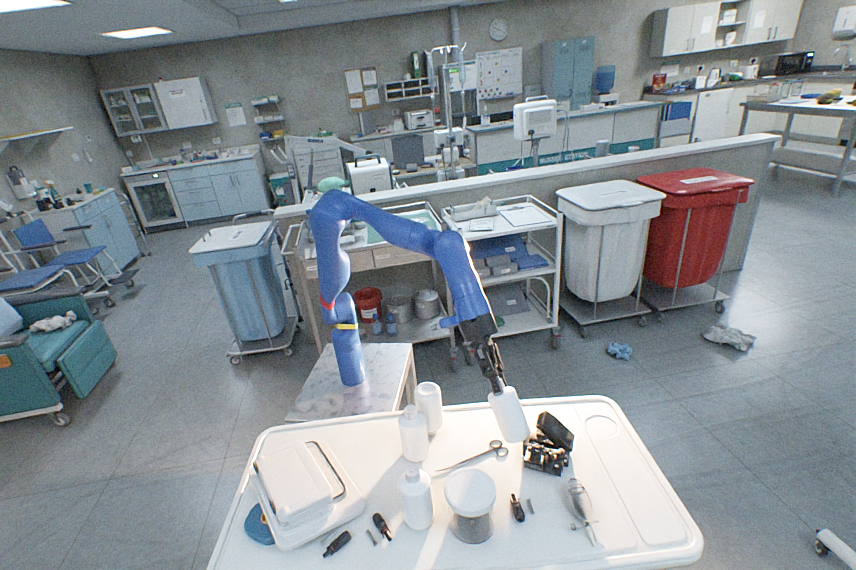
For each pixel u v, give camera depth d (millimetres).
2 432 2730
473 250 2785
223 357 3185
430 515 814
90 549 1923
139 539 1936
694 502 1769
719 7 6314
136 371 3163
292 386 2777
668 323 2877
